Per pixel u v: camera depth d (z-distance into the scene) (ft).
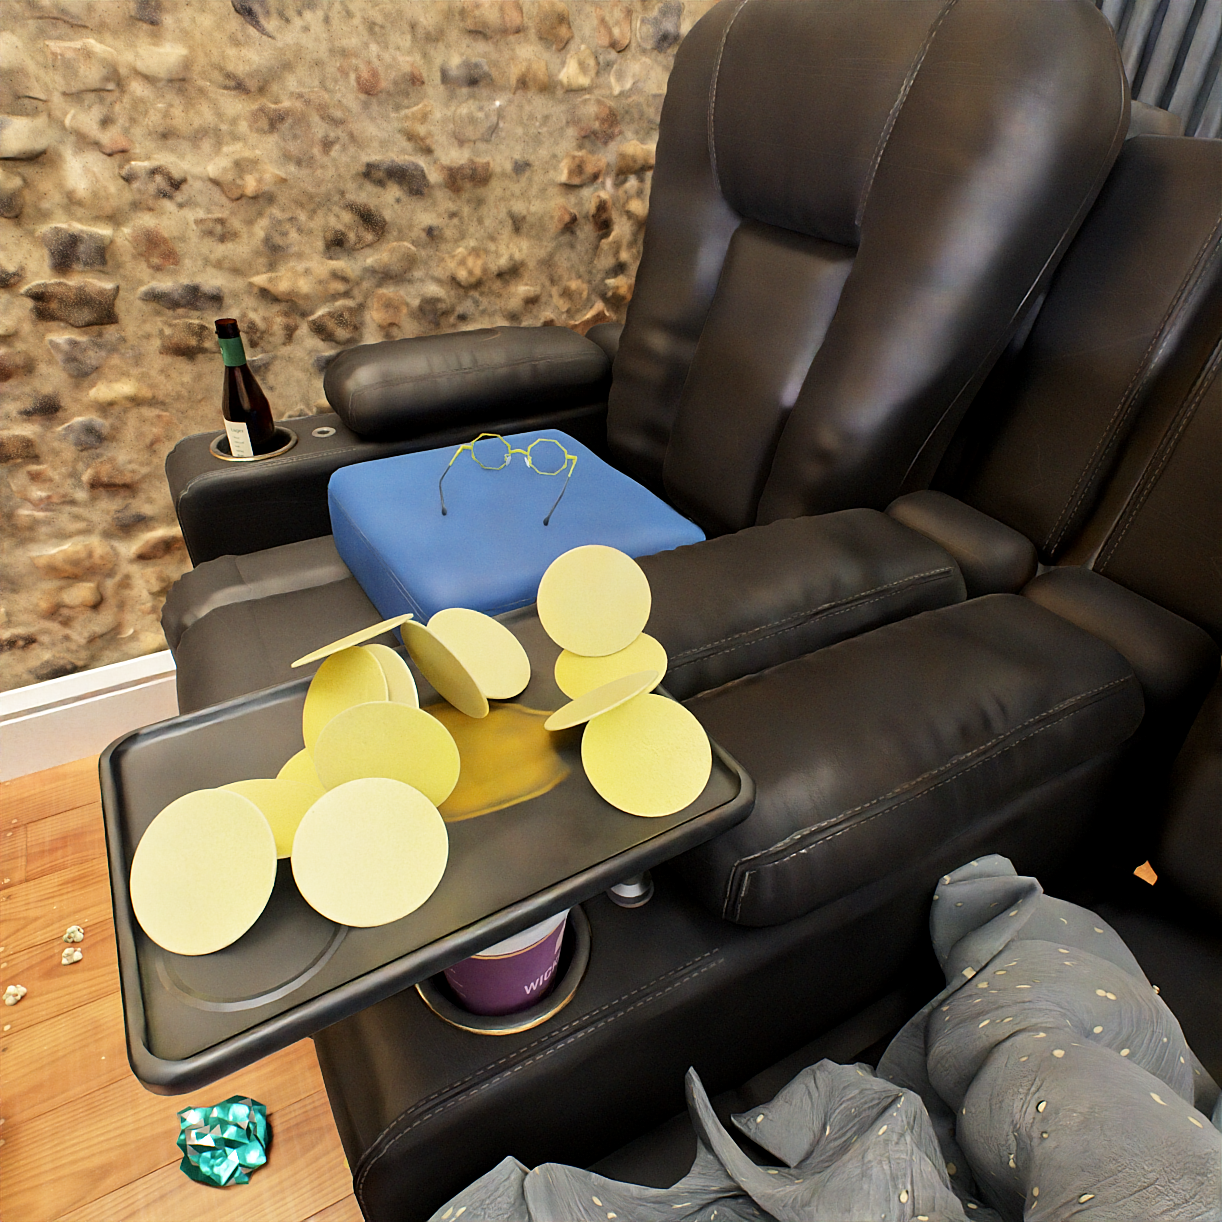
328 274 3.930
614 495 3.125
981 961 1.778
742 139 3.072
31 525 3.886
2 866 3.897
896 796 1.667
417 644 1.512
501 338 3.865
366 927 1.200
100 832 4.072
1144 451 2.545
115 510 4.024
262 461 3.517
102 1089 3.091
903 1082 1.773
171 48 3.245
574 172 4.247
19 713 4.196
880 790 1.662
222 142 3.484
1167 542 2.376
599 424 4.173
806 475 2.870
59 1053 3.196
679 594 2.116
